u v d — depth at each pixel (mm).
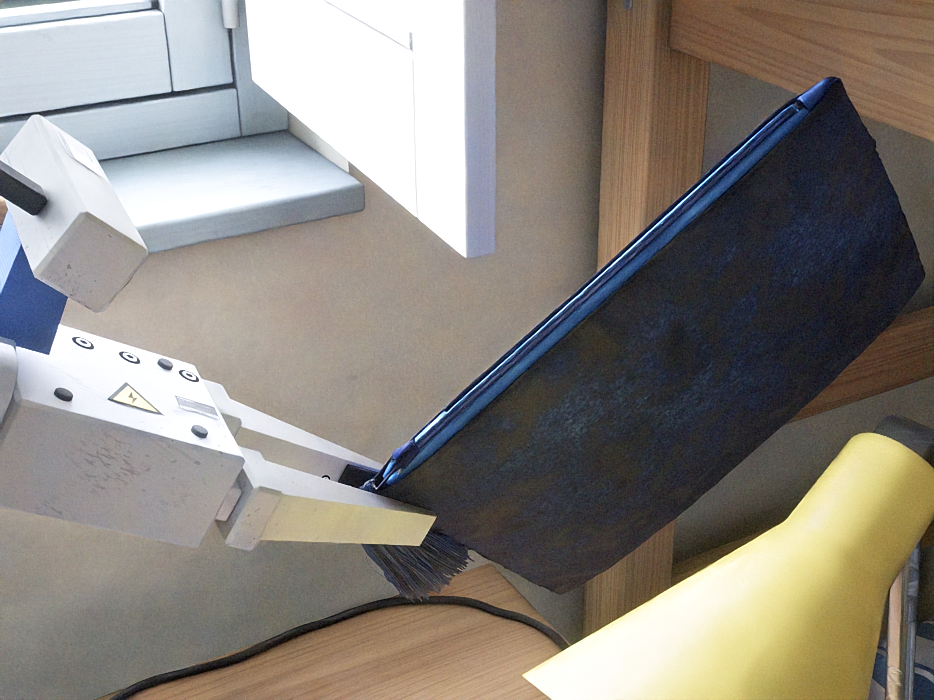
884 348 1246
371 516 504
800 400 626
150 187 928
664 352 534
